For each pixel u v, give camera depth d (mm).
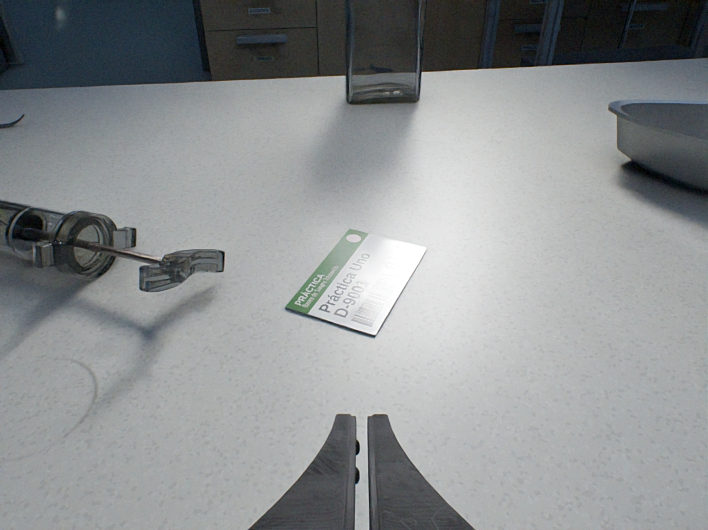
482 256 352
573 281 332
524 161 456
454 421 253
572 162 454
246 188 422
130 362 282
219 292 325
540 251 356
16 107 551
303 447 242
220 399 263
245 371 277
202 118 528
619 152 468
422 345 291
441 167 448
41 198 411
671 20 2462
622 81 603
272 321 305
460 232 374
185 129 508
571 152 468
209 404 261
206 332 299
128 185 426
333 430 123
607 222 383
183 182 430
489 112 537
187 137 495
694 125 450
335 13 2273
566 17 2404
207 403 261
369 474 104
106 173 442
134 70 2910
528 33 2416
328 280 332
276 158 462
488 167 448
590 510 219
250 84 601
